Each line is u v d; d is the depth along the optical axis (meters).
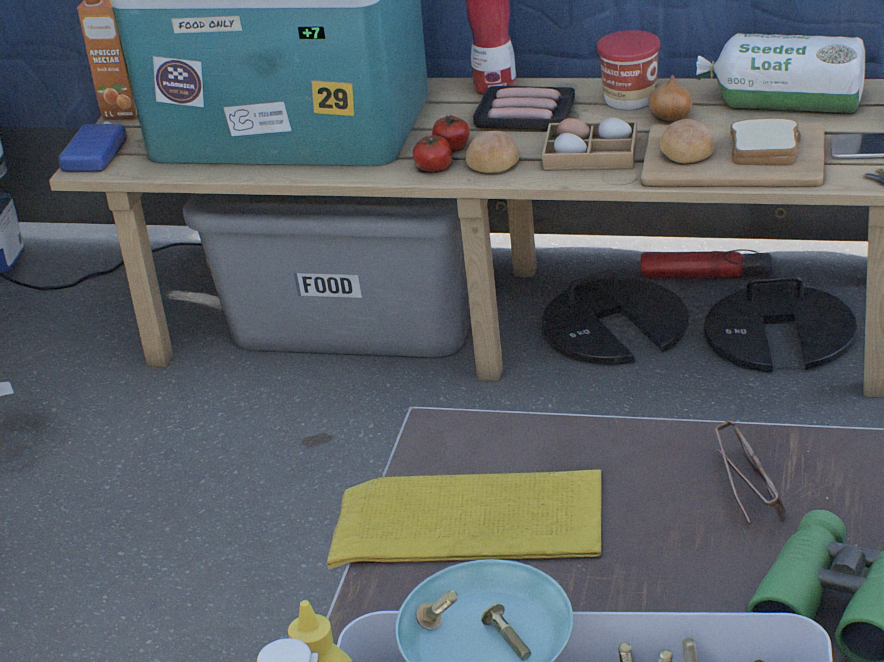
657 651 1.541
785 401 3.103
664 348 3.251
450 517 1.760
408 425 1.906
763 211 3.491
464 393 3.218
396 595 1.680
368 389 3.259
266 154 3.147
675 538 1.709
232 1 2.992
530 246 3.490
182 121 3.146
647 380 3.196
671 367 3.223
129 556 2.924
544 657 1.492
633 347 3.288
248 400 3.267
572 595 1.656
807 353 3.179
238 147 3.151
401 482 1.814
